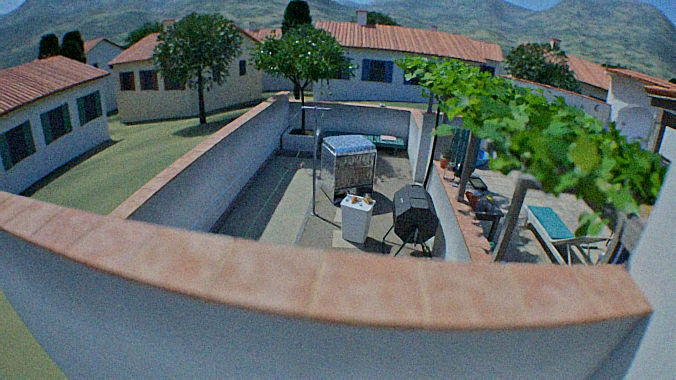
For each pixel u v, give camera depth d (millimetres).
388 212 5178
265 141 6379
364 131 8049
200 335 820
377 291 748
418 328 666
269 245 888
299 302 703
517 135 1150
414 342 721
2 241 859
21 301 1114
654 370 513
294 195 5525
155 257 789
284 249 876
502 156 1420
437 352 736
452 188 3808
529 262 4046
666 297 558
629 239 859
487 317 666
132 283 758
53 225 846
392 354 753
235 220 4719
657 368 504
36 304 1052
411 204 3509
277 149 7072
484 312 680
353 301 716
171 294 747
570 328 669
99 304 862
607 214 1019
